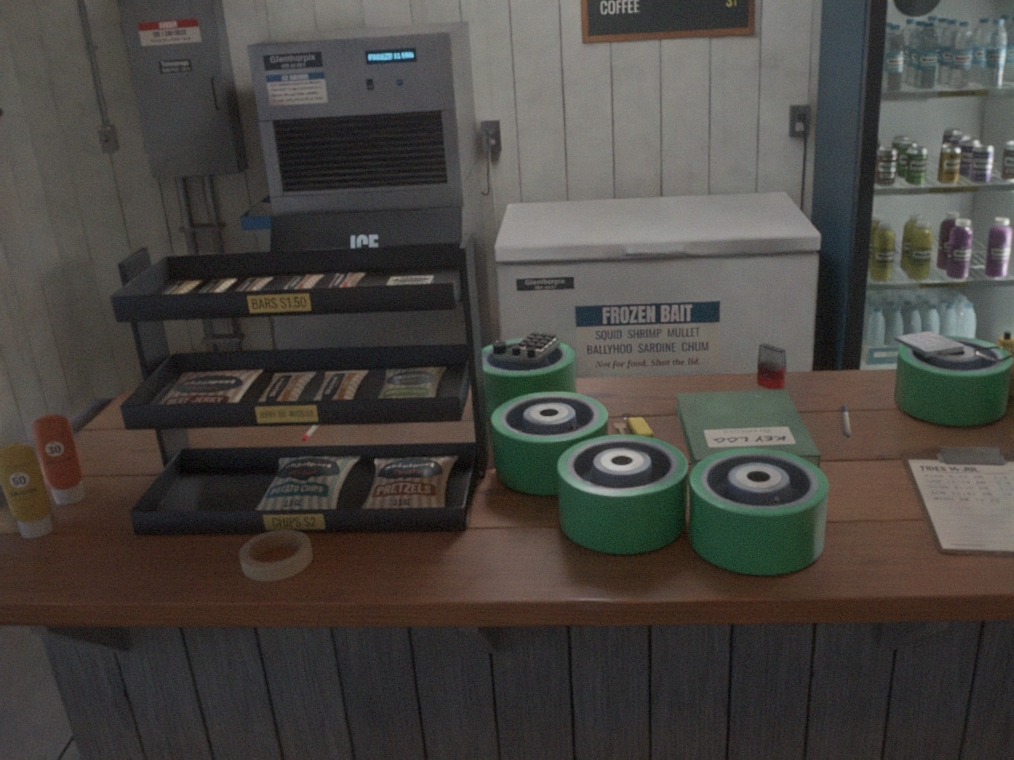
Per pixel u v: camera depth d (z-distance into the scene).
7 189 3.862
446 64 3.198
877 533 1.491
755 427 1.779
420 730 1.818
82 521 1.679
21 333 3.935
